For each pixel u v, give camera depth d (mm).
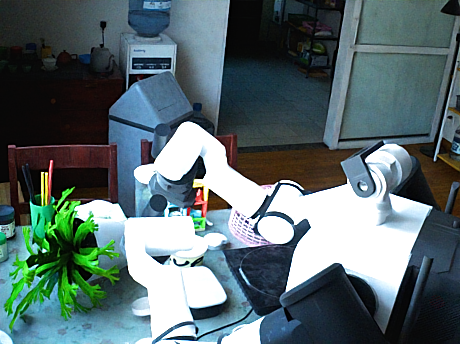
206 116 4030
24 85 3013
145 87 2929
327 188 3859
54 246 1304
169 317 857
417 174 1011
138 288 1489
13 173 1935
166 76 3119
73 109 3179
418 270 748
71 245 1373
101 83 3188
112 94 3239
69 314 1246
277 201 1158
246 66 6699
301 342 663
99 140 3310
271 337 687
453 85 4297
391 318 747
